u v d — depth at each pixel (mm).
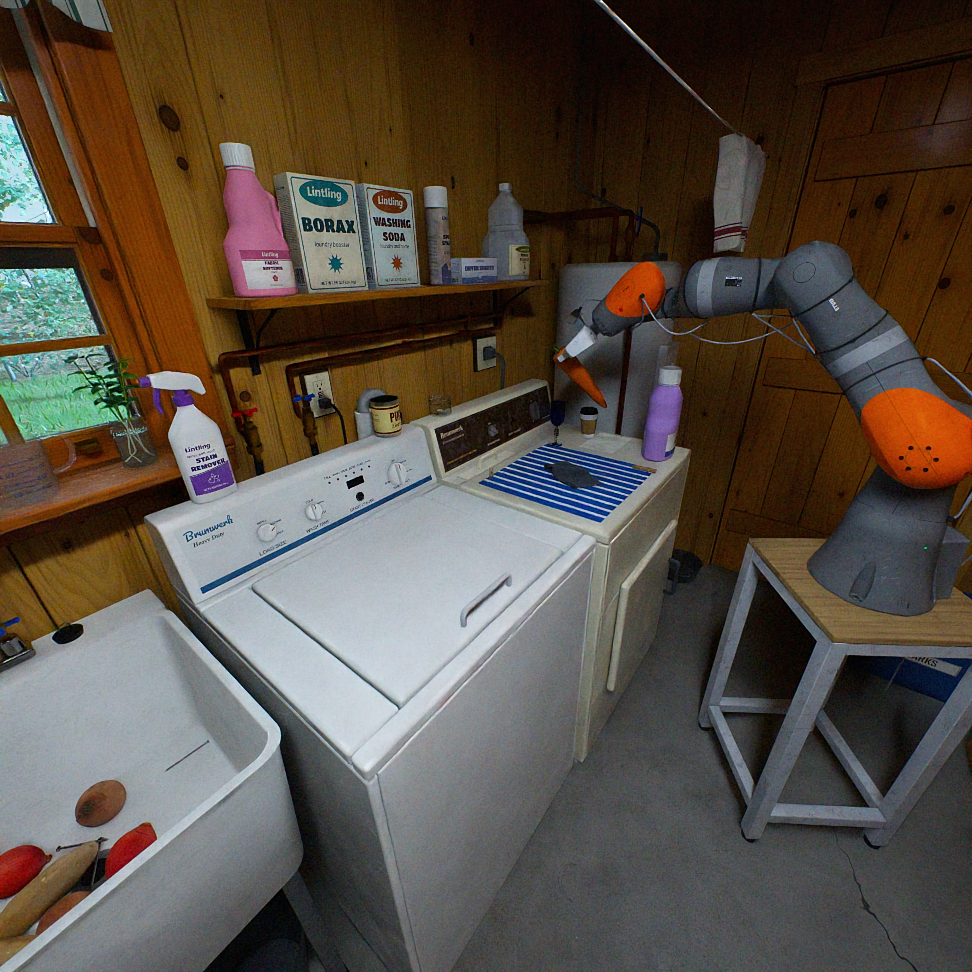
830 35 1462
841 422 1844
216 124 905
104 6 702
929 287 1552
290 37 968
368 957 1074
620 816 1335
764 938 1088
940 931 1092
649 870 1215
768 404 1982
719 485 2199
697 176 1816
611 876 1205
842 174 1570
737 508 2230
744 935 1093
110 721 908
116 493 816
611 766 1468
